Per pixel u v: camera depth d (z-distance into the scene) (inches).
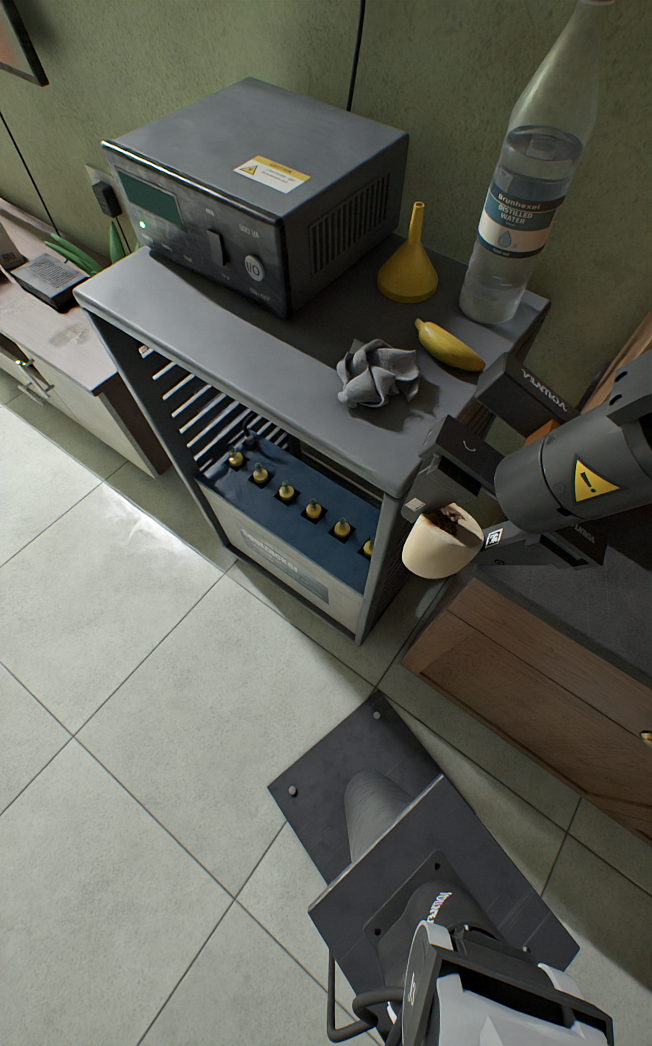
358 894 14.45
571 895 40.49
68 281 46.95
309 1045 35.63
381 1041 35.83
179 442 35.49
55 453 62.18
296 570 42.30
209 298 22.77
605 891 40.68
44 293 46.00
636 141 18.35
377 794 26.75
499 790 44.25
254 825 42.43
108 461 61.75
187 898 39.77
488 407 11.22
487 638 26.20
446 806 15.64
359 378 18.69
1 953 37.77
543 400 10.82
